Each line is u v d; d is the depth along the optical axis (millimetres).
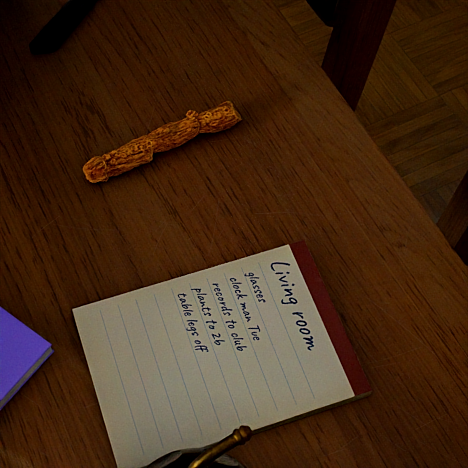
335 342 546
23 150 625
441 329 560
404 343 555
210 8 692
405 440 524
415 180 1521
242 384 532
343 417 531
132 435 516
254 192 609
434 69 1642
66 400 535
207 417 522
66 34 671
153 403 526
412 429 527
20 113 641
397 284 575
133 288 572
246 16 689
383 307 567
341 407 534
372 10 735
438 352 552
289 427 527
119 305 557
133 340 545
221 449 380
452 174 1527
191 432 517
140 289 563
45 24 683
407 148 1554
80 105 645
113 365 537
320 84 656
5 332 544
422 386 541
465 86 1623
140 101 647
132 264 581
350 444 523
